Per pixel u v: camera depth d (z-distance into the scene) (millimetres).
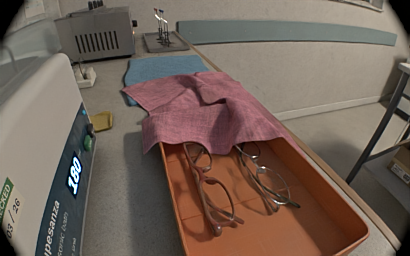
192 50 786
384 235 186
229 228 196
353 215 173
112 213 212
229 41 1380
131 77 525
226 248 180
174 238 193
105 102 422
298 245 180
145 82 496
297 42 1573
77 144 204
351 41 1724
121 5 1059
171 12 1169
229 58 1473
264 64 1600
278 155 281
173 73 556
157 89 460
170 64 623
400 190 1019
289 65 1684
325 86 1983
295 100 1957
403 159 1036
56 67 180
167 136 270
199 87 439
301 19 1460
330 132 1879
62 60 197
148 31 1192
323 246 178
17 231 85
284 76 1737
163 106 383
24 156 109
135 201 226
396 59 2139
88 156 233
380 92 2409
